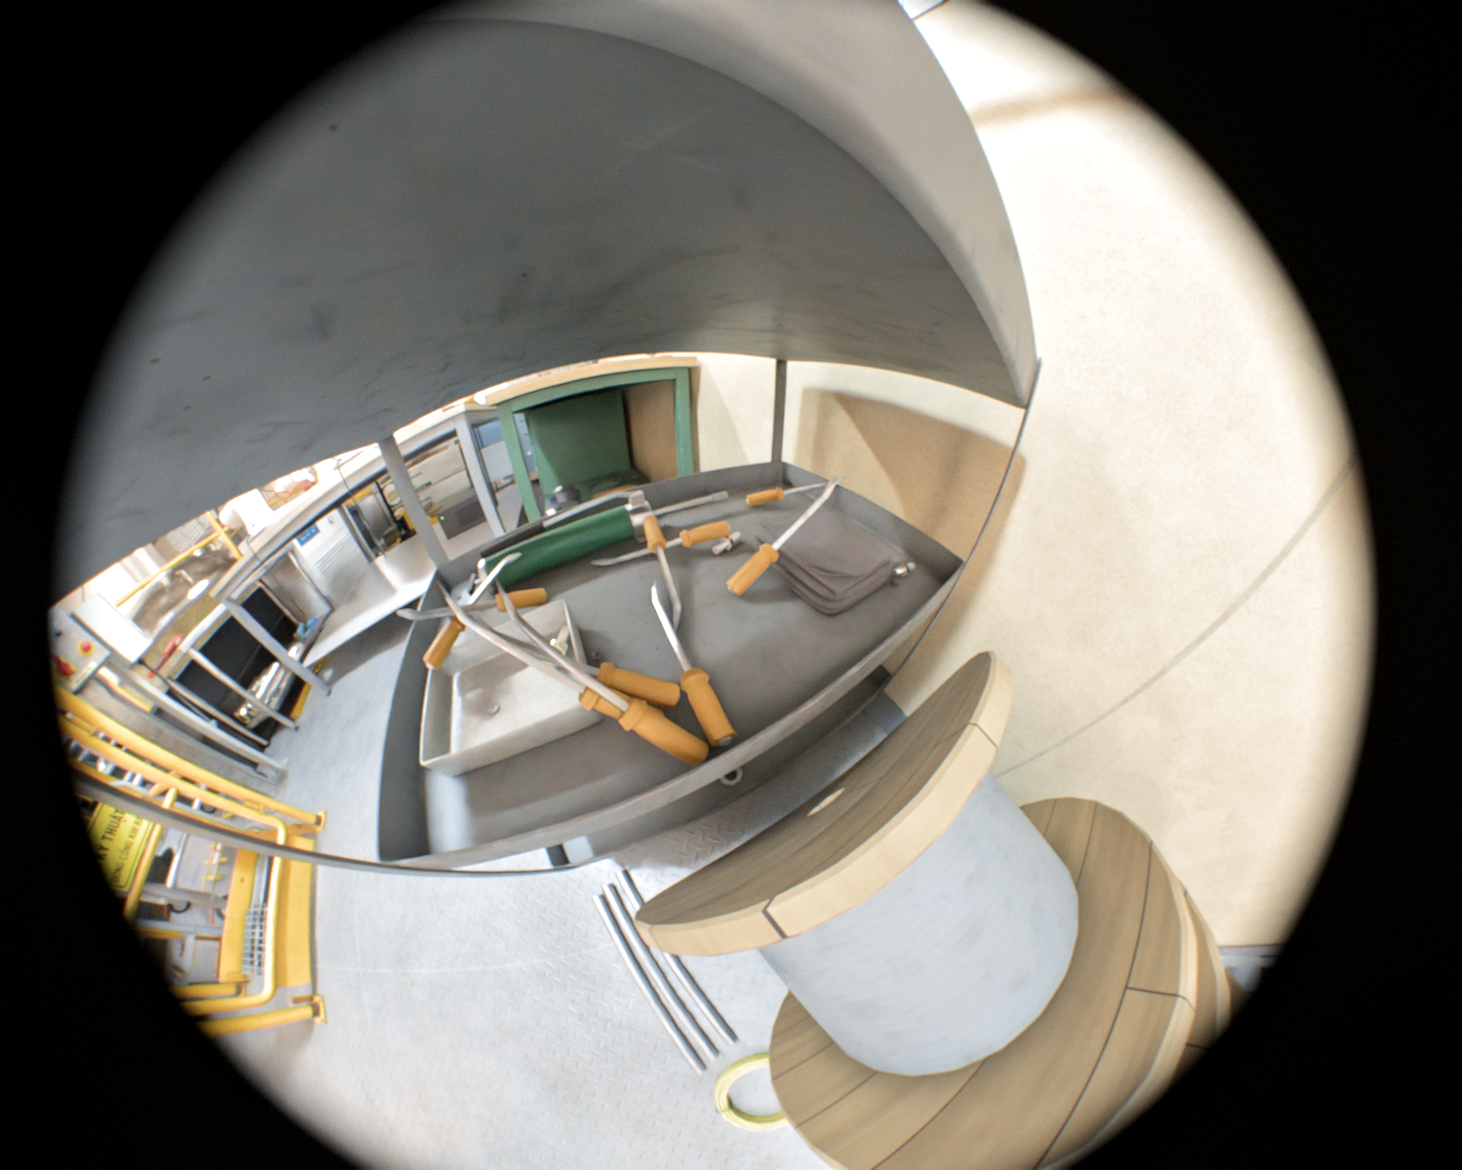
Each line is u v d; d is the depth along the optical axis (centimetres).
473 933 21.0
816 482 53.5
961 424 26.1
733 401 71.8
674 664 27.4
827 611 31.1
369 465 40.0
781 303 10.5
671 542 39.6
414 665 21.7
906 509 43.0
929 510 38.7
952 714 16.9
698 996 19.8
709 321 15.7
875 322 10.3
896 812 10.1
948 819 8.2
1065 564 18.6
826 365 41.2
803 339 20.2
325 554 77.5
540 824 15.4
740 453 81.3
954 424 27.1
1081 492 13.5
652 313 12.5
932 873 11.2
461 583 37.9
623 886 38.7
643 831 37.8
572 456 150.1
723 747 21.4
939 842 12.9
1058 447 14.2
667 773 19.7
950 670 43.8
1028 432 17.2
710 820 53.6
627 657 28.0
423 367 7.1
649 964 25.1
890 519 41.6
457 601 35.0
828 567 30.1
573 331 12.9
